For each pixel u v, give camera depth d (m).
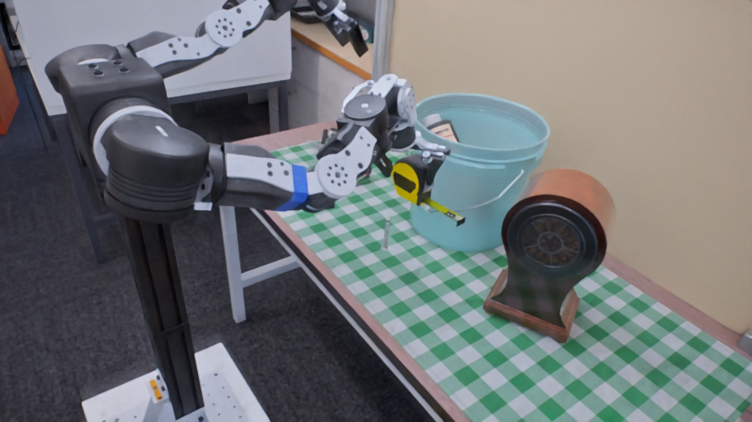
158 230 0.791
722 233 1.027
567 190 0.875
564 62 1.204
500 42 1.338
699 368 0.975
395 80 0.809
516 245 0.936
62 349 1.815
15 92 3.371
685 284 1.120
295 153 1.563
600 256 0.877
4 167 2.766
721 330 1.065
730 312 1.059
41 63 1.687
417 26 1.577
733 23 0.911
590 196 0.878
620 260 1.234
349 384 1.779
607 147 1.177
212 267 2.225
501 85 1.377
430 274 1.145
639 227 1.170
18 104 3.414
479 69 1.424
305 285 2.173
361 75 2.053
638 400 0.905
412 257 1.190
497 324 1.033
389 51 1.724
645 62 1.054
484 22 1.362
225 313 2.010
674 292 1.146
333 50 2.226
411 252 1.205
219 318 1.987
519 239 0.925
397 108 0.815
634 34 1.055
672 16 0.988
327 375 1.803
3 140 3.005
